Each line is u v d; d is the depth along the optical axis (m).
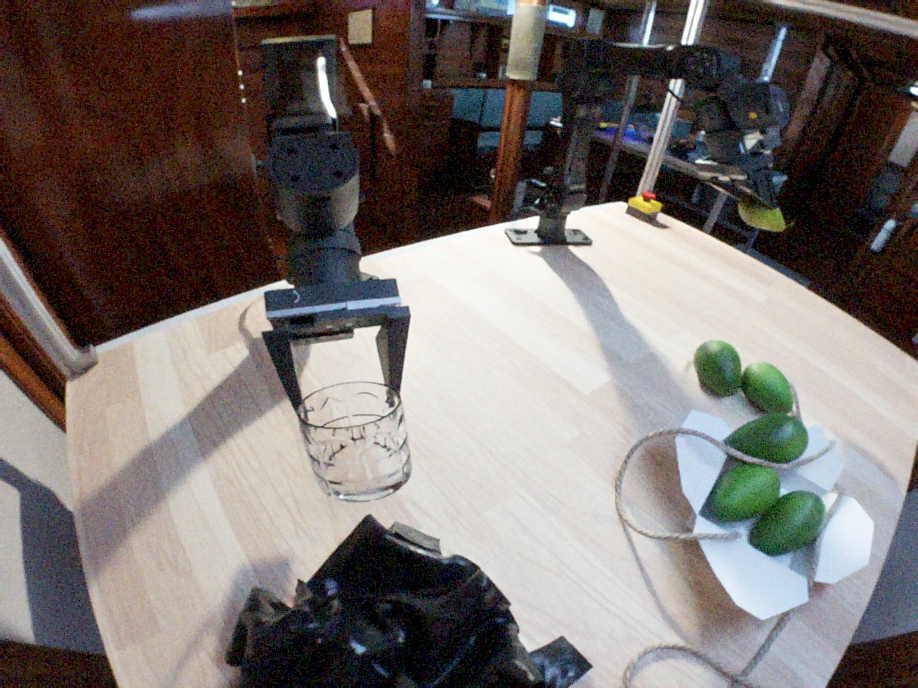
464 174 3.150
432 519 0.397
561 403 0.530
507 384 0.548
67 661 0.303
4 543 0.335
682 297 0.761
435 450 0.462
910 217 1.770
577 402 0.533
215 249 0.999
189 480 0.394
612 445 0.484
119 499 0.360
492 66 3.104
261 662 0.225
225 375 0.517
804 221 4.107
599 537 0.392
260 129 2.543
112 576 0.295
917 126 2.656
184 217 0.884
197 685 0.239
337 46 1.971
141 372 0.504
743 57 2.516
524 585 0.350
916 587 0.424
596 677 0.282
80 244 0.743
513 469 0.450
